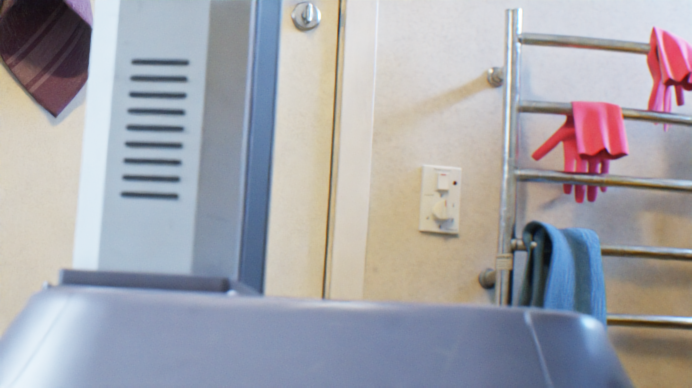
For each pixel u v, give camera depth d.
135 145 1.054
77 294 0.944
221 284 1.014
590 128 2.714
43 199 2.742
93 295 0.938
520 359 0.847
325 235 2.780
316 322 0.890
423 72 2.855
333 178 2.797
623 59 2.903
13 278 2.709
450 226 2.793
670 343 2.800
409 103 2.841
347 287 2.748
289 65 2.836
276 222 2.775
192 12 1.065
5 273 2.710
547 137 2.855
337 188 2.783
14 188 2.741
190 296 0.921
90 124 1.085
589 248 2.659
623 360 2.784
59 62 2.788
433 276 2.780
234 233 1.044
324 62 2.844
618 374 0.874
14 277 2.710
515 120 2.749
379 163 2.812
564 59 2.890
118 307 0.927
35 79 2.777
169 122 1.052
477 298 2.780
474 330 0.863
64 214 2.741
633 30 2.918
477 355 0.851
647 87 2.897
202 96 1.049
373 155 2.814
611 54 2.903
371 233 2.785
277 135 2.808
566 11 2.910
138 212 1.044
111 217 1.048
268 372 0.873
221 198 1.043
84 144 1.088
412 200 2.805
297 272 2.761
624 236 2.832
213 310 0.911
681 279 2.827
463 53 2.871
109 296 0.934
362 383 0.854
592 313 2.621
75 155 2.764
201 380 0.878
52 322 0.939
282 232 2.773
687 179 2.869
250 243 1.085
